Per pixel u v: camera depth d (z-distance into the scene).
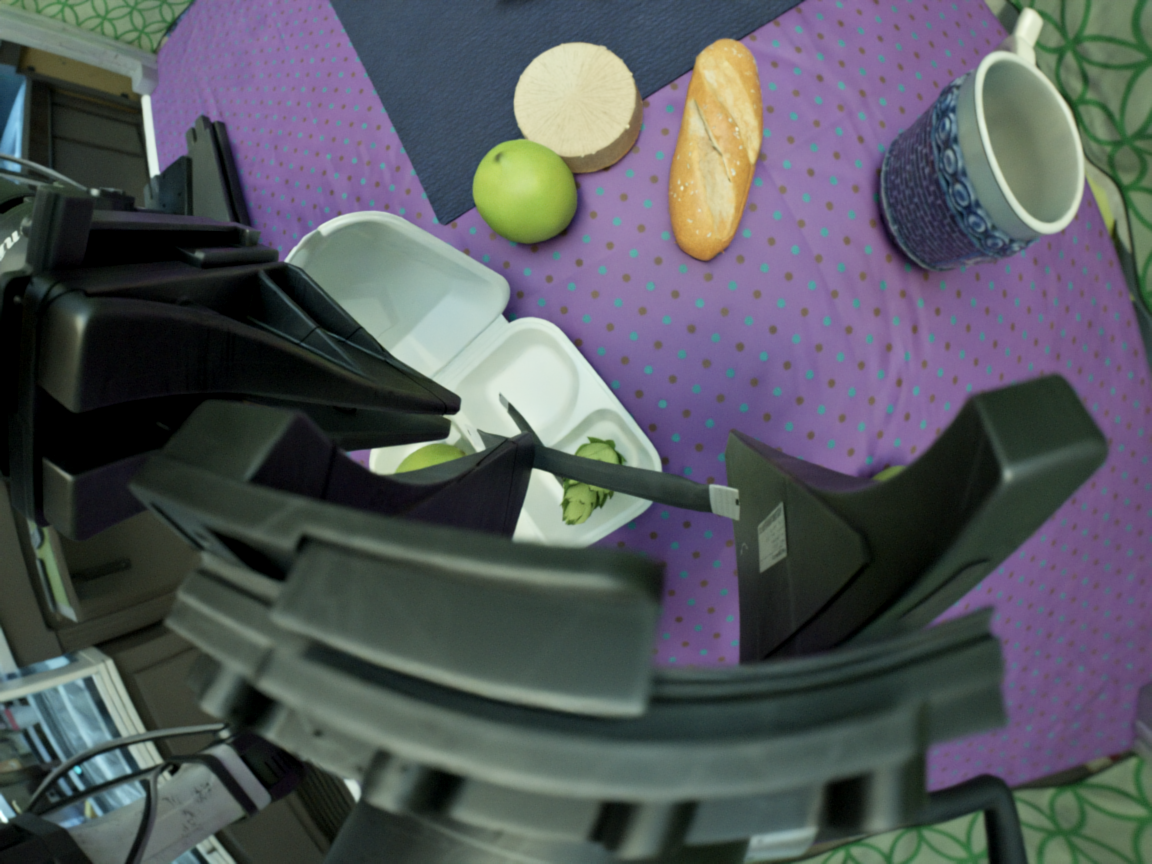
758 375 0.225
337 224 0.213
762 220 0.226
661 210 0.266
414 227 0.229
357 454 0.408
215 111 0.574
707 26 0.237
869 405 0.175
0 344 0.073
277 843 0.811
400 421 0.143
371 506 0.065
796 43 0.201
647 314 0.271
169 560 1.356
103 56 0.638
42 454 0.077
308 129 0.462
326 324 0.160
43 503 0.077
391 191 0.396
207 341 0.093
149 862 0.105
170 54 0.681
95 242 0.100
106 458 0.083
